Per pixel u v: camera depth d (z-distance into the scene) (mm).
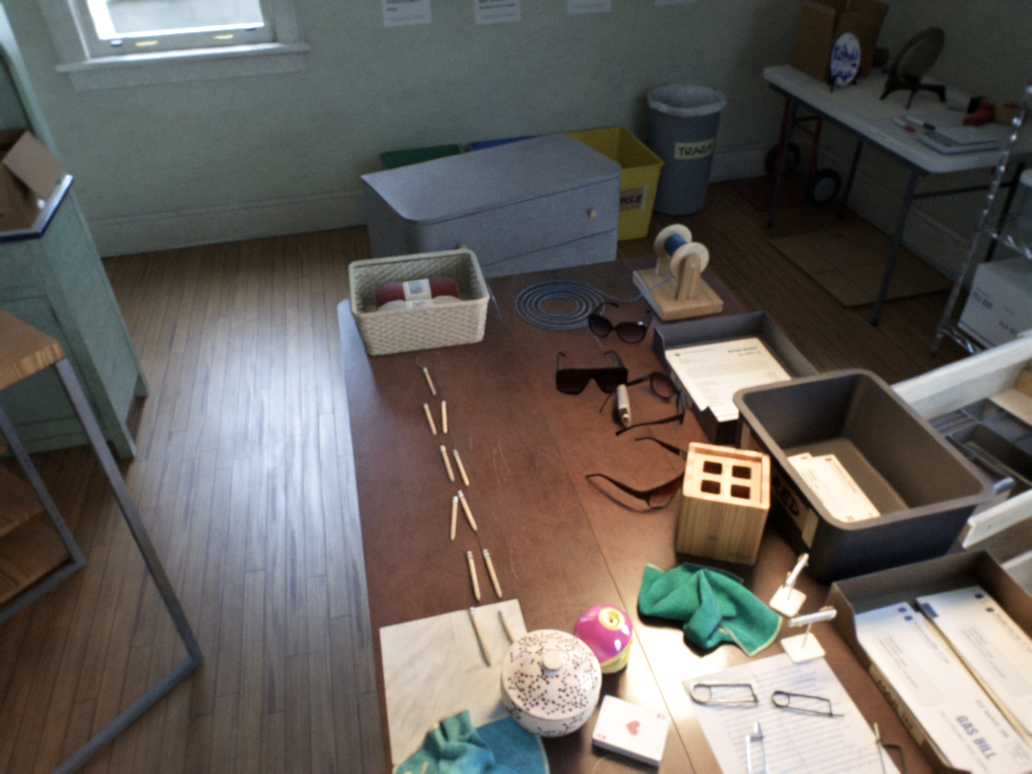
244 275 3638
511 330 1801
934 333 3090
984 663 1067
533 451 1465
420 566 1253
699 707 1046
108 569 2246
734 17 3858
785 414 1398
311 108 3661
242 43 3470
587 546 1276
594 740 1004
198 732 1841
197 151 3659
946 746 976
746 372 1630
